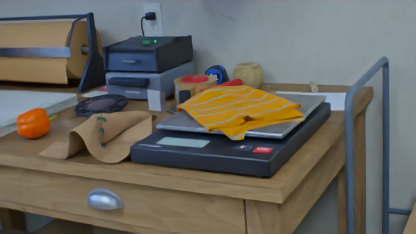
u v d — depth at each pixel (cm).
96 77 200.2
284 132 119.2
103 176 127.2
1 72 208.8
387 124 168.8
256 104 136.4
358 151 169.0
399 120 171.0
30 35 200.5
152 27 200.8
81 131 127.7
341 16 170.4
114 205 130.1
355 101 157.1
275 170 112.9
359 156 169.3
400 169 175.0
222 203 118.4
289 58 181.6
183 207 123.3
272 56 184.1
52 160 133.2
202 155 116.7
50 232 175.1
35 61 199.7
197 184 116.1
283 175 113.1
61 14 218.6
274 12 179.6
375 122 174.6
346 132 131.8
